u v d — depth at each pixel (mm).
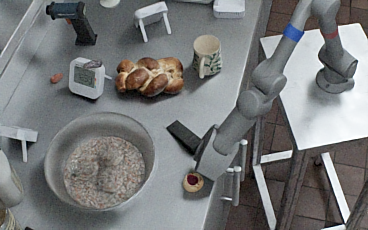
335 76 1579
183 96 1660
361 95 1607
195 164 1522
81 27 1742
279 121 2664
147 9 1737
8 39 1208
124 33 1826
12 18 1247
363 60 1684
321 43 1733
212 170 1399
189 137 1546
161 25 1837
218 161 1395
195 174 1487
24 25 1257
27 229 1417
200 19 1843
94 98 1653
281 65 1276
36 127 1626
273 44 1741
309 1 1222
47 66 1763
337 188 2285
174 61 1670
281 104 1631
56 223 1441
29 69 1761
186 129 1569
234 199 1760
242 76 1693
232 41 1777
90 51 1789
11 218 1333
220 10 1818
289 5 3122
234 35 1792
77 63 1625
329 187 2442
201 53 1734
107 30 1839
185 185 1471
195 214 1436
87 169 1444
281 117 2677
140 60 1669
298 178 1666
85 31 1757
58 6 1683
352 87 1619
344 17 3047
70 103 1670
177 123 1595
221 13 1822
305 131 1545
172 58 1677
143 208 1454
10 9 1266
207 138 1413
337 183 2298
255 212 2396
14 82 1704
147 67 1649
